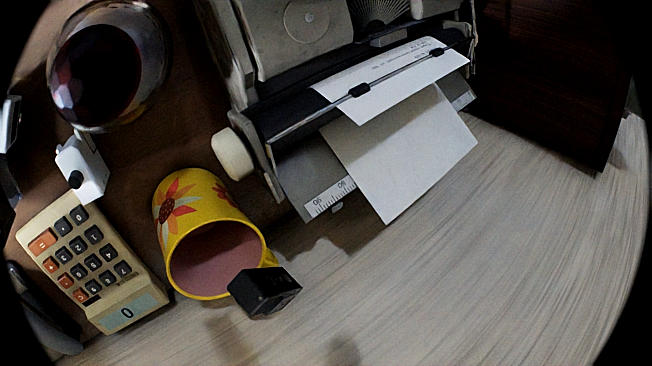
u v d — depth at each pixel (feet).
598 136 0.908
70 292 0.688
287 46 0.628
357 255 1.084
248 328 0.926
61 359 0.795
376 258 1.055
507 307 0.763
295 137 0.672
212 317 0.979
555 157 1.195
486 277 0.873
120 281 0.813
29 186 0.535
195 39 0.712
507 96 1.315
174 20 0.646
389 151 0.843
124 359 0.837
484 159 1.315
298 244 1.182
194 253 0.886
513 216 1.025
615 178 0.954
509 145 1.348
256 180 1.073
